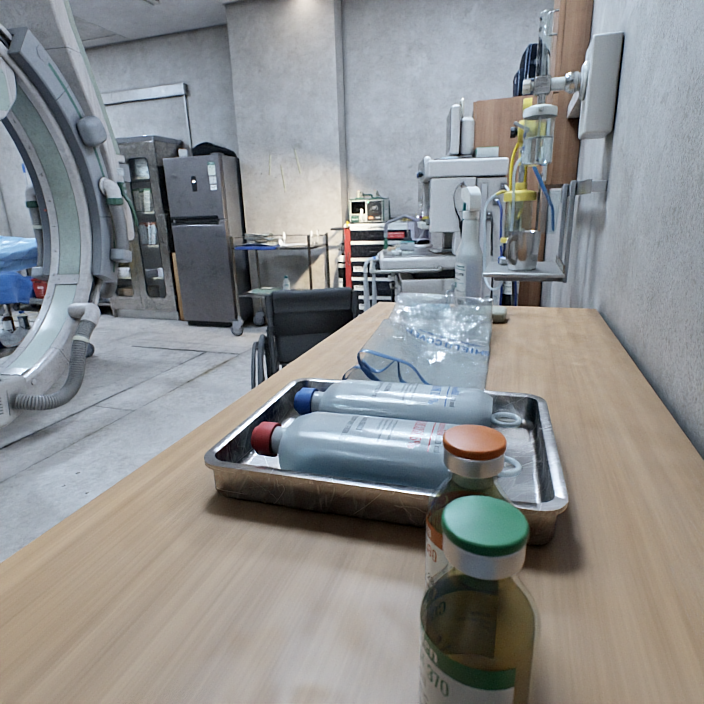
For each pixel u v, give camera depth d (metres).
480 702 0.184
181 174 4.556
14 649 0.264
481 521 0.187
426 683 0.202
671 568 0.307
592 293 1.169
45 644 0.267
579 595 0.288
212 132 5.029
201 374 3.503
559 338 0.835
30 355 2.676
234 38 4.286
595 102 1.018
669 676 0.238
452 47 3.937
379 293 4.236
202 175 4.489
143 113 5.224
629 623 0.268
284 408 0.530
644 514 0.361
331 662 0.251
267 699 0.233
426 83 4.073
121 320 5.417
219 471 0.389
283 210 4.594
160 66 5.009
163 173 4.923
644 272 0.706
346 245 4.195
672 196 0.599
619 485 0.398
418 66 4.056
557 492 0.331
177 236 4.763
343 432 0.395
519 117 3.152
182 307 5.236
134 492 0.411
